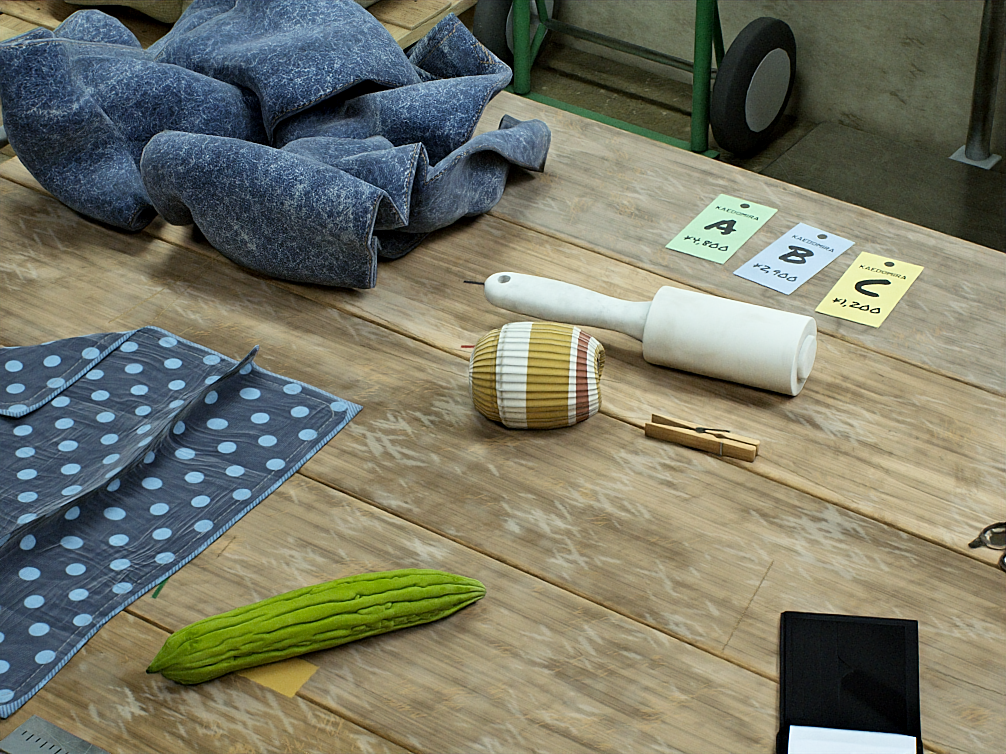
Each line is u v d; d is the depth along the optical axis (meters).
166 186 1.717
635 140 1.893
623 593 1.455
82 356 1.654
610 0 3.822
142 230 1.794
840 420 1.593
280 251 1.702
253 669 1.403
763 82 3.556
